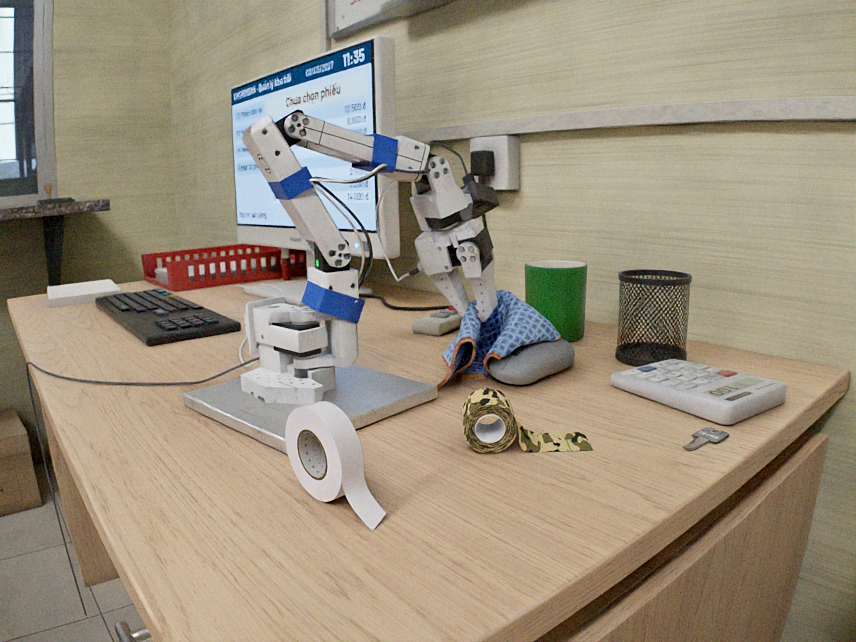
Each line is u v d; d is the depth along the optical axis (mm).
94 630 1251
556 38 874
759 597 575
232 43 1745
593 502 387
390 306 1026
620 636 377
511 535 354
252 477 433
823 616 670
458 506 390
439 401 586
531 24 904
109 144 2135
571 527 359
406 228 1222
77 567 1495
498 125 972
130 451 473
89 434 505
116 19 2058
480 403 463
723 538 463
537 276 771
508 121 954
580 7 831
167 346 811
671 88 750
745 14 652
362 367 655
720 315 750
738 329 733
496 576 314
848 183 599
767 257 690
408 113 1164
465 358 643
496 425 491
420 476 433
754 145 679
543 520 369
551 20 874
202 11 1910
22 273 2004
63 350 796
